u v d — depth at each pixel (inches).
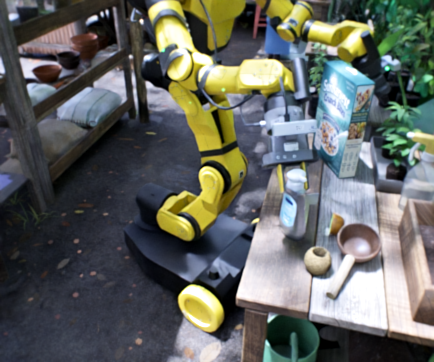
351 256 37.11
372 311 34.11
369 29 54.39
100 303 73.01
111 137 124.04
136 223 79.41
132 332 68.16
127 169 109.38
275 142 36.26
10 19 78.67
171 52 42.50
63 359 64.07
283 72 36.20
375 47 53.47
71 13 93.27
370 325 33.11
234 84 39.73
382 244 40.87
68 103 115.73
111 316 70.75
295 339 40.83
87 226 90.19
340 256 39.38
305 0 141.12
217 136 59.61
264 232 42.15
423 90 109.59
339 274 35.93
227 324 69.58
